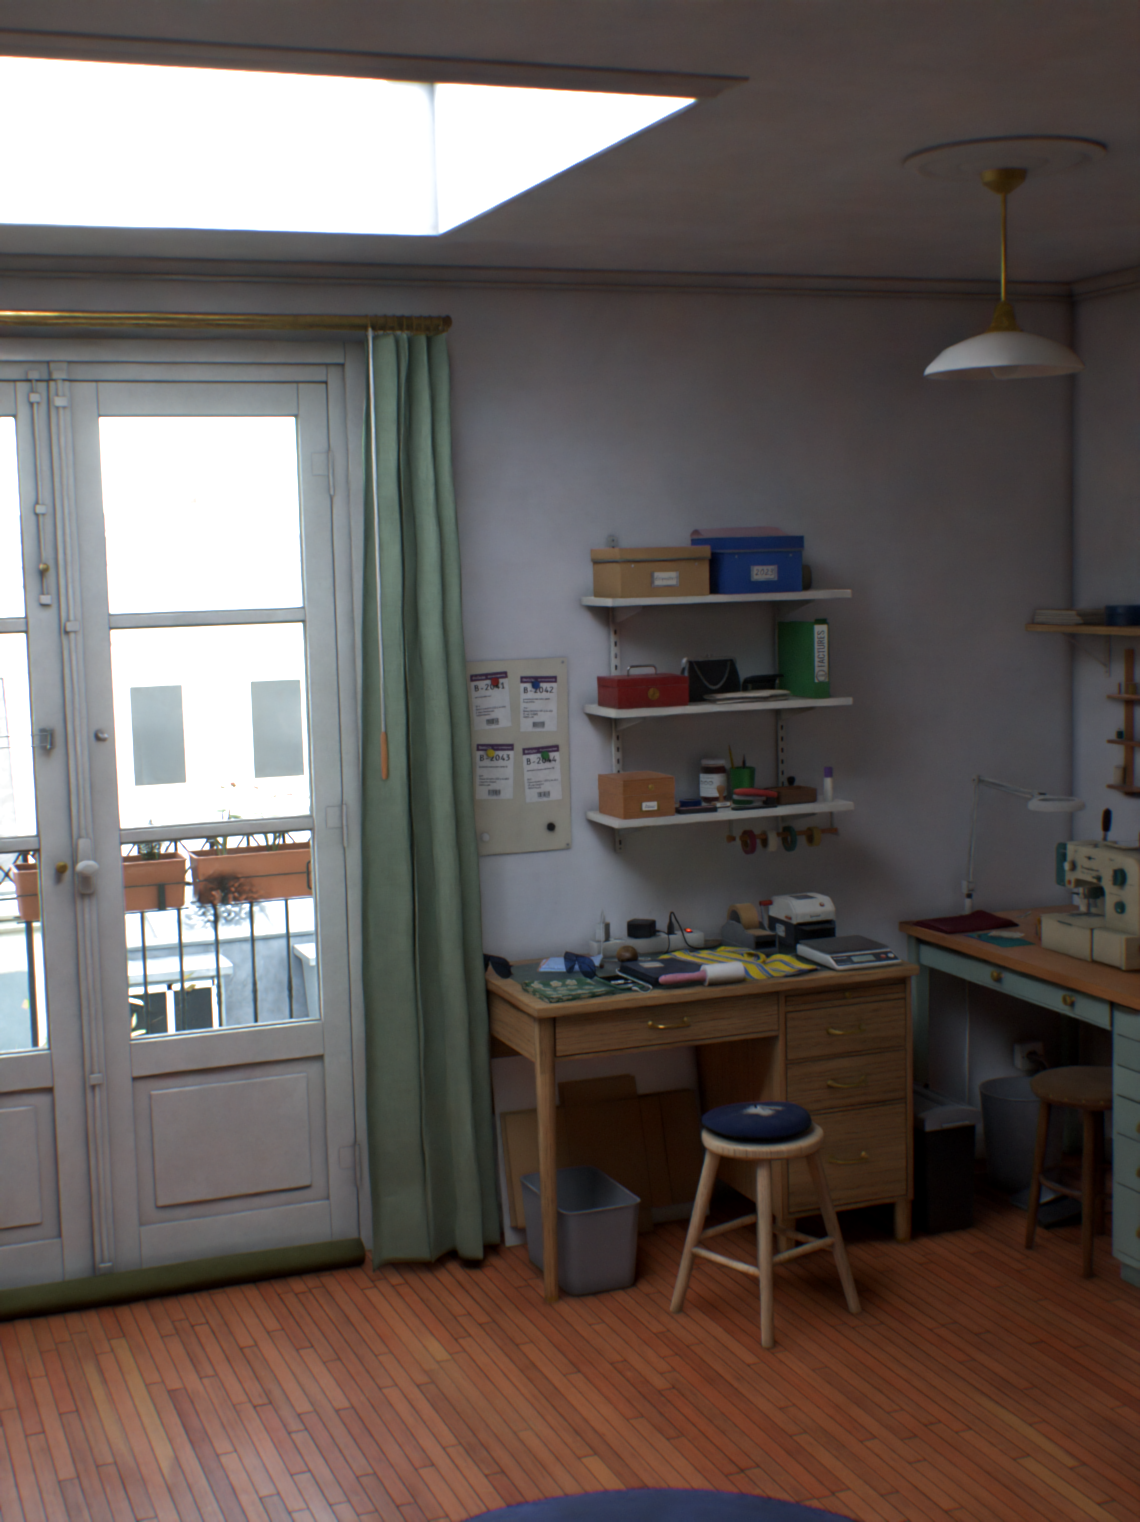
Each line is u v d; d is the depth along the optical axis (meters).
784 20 2.807
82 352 4.842
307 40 2.847
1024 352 3.744
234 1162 5.186
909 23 2.841
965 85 3.237
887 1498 3.873
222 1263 5.085
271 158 4.333
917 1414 4.242
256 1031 5.171
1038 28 2.887
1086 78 3.210
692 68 3.074
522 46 2.913
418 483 4.949
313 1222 5.273
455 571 4.994
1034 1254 5.171
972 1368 4.470
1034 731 5.932
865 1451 4.076
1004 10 2.784
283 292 5.017
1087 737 5.914
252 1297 5.015
